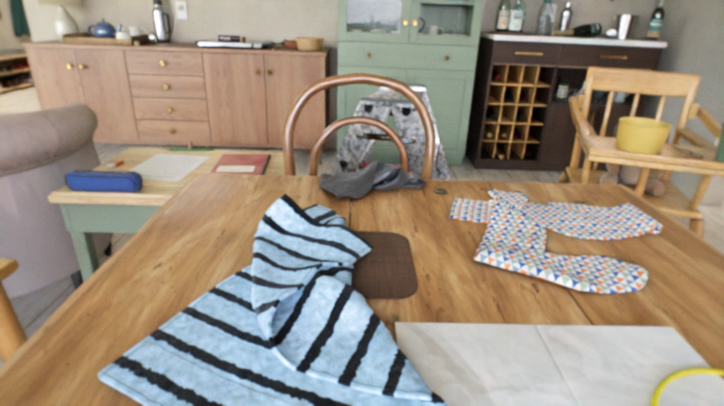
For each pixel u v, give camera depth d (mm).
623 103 3152
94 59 2880
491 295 506
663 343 439
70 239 1499
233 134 3095
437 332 443
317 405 351
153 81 2942
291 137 1120
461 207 727
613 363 411
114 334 423
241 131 3087
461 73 3001
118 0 3138
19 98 5046
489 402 365
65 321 437
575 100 1504
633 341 440
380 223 669
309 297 450
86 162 1572
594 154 1061
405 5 2826
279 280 480
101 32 2978
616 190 837
